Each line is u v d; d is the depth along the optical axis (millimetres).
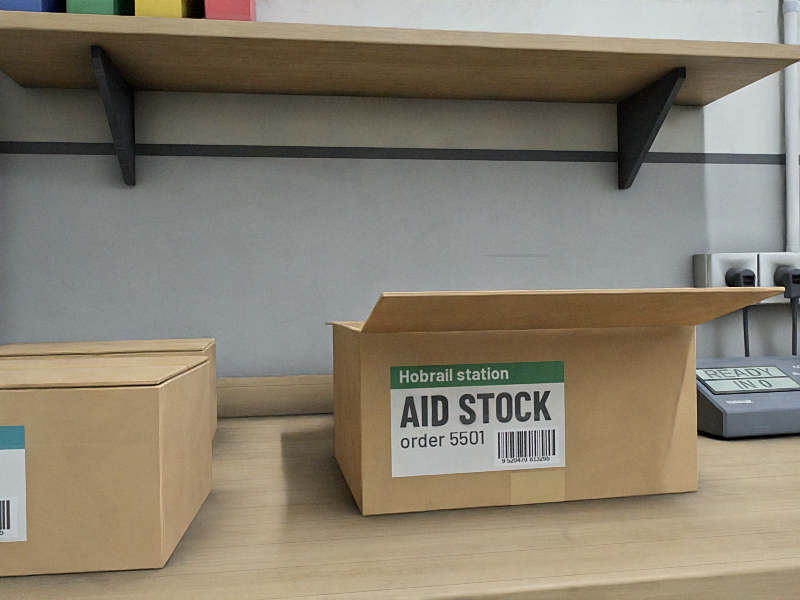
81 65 961
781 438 853
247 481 689
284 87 1075
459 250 1157
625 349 615
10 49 897
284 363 1115
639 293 496
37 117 1060
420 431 581
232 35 868
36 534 458
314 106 1122
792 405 862
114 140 995
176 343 870
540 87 1095
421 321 538
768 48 977
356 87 1080
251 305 1107
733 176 1230
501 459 594
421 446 581
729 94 1230
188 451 555
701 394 880
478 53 939
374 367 574
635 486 617
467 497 589
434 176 1150
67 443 459
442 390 584
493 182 1165
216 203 1098
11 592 431
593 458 609
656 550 485
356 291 1131
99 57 891
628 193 1201
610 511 575
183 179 1091
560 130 1184
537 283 1177
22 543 457
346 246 1129
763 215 1239
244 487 667
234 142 1103
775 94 1243
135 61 949
